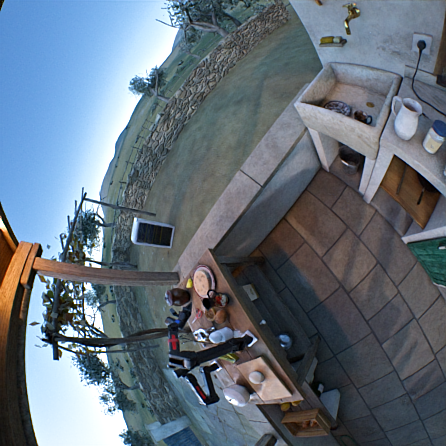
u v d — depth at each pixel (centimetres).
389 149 23.7
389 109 16.9
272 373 45.6
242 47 231.9
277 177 98.4
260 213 119.0
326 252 106.6
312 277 111.2
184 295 103.1
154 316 348.7
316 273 109.3
